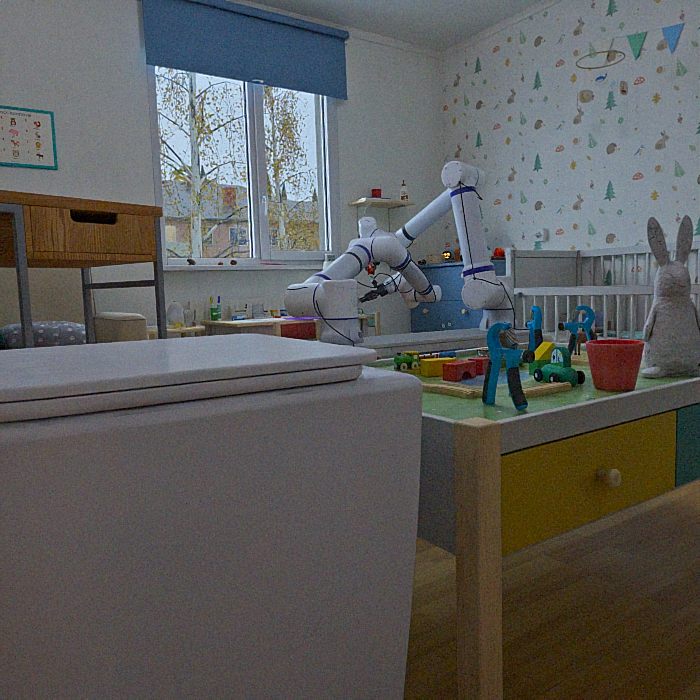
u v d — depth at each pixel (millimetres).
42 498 571
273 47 3761
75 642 610
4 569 573
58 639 602
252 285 3881
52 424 571
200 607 676
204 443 645
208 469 652
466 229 2917
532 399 1140
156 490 626
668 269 1341
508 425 887
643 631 1160
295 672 770
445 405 1110
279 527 711
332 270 2892
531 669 1057
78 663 617
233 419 659
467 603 888
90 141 3290
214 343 952
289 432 697
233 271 3802
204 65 3524
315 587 756
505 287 3047
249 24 3668
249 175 3850
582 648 1113
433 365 1464
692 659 1070
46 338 2497
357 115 4249
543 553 1508
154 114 3471
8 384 566
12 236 1741
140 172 3448
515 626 1191
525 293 3337
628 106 3447
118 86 3353
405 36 4302
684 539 1562
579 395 1164
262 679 745
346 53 4167
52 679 609
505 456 888
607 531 1628
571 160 3784
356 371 740
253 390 671
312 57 3919
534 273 3531
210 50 3539
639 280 3476
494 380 1100
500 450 873
